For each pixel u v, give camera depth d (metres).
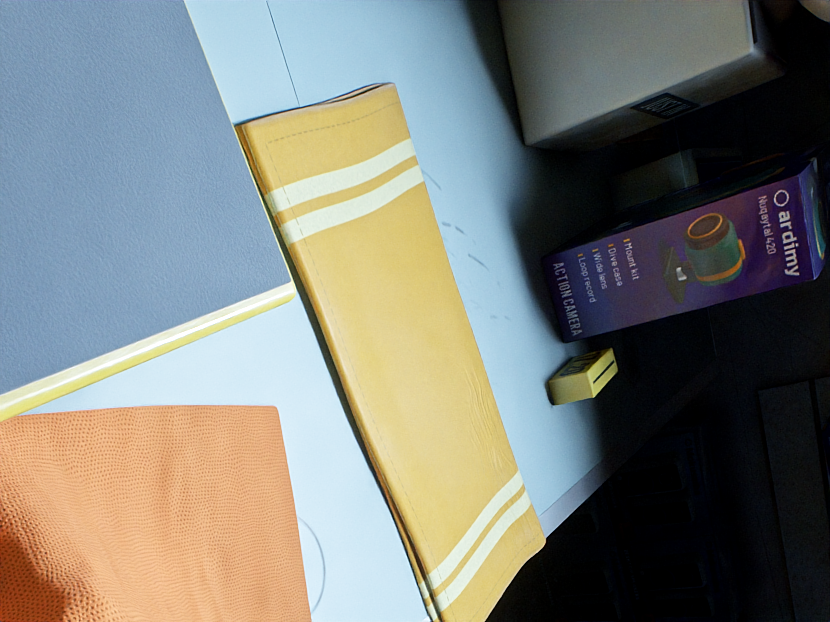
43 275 0.228
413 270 0.605
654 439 1.635
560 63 0.716
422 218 0.617
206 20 0.464
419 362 0.606
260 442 0.481
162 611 0.383
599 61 0.700
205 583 0.440
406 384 0.592
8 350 0.219
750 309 1.597
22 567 0.315
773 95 1.431
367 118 0.565
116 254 0.247
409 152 0.609
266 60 0.501
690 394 1.107
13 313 0.221
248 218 0.290
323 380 0.529
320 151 0.525
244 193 0.289
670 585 1.763
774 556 1.787
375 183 0.573
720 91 0.740
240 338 0.474
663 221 0.710
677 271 0.726
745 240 0.689
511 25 0.726
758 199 0.669
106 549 0.366
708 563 1.699
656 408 1.004
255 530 0.475
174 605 0.406
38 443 0.370
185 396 0.441
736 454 1.731
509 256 0.730
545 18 0.710
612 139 0.818
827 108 1.403
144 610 0.346
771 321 1.588
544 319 0.778
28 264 0.225
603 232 0.772
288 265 0.508
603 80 0.704
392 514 0.579
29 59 0.228
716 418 1.719
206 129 0.277
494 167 0.716
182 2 0.271
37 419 0.372
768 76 0.731
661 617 1.809
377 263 0.571
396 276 0.588
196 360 0.448
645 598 1.807
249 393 0.478
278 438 0.493
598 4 0.686
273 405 0.492
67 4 0.238
